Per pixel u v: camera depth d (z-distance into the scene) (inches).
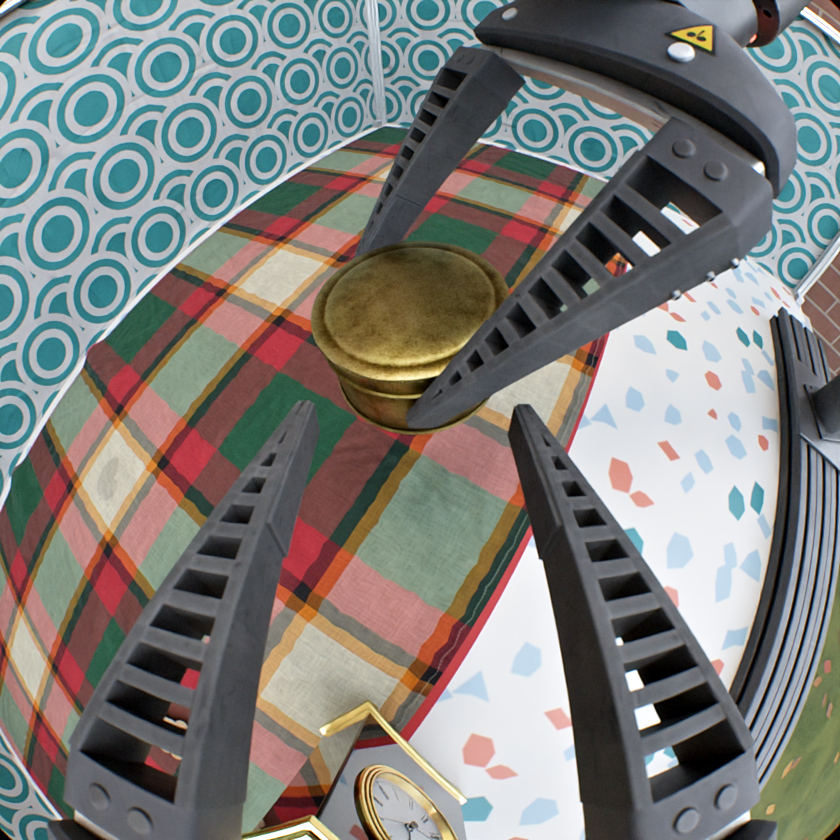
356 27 16.52
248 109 15.78
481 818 6.23
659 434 12.05
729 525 10.16
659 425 12.22
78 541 10.33
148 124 11.03
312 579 10.21
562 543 2.46
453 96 3.42
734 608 8.67
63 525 10.60
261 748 7.44
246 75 13.71
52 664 7.43
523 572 10.18
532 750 7.43
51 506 10.97
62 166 8.16
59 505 11.03
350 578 10.23
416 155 4.08
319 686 8.64
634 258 2.09
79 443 12.49
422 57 19.15
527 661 8.90
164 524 10.91
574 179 21.00
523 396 12.89
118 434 12.65
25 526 10.26
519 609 9.67
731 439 11.76
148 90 9.48
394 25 16.90
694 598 9.15
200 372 13.89
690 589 9.32
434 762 7.44
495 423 12.43
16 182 6.20
